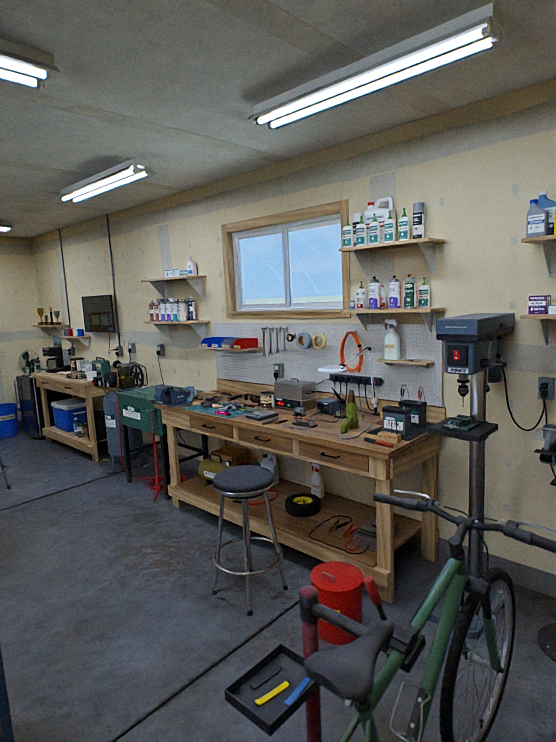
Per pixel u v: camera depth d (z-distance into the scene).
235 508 3.552
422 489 3.103
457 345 2.337
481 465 2.606
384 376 3.239
